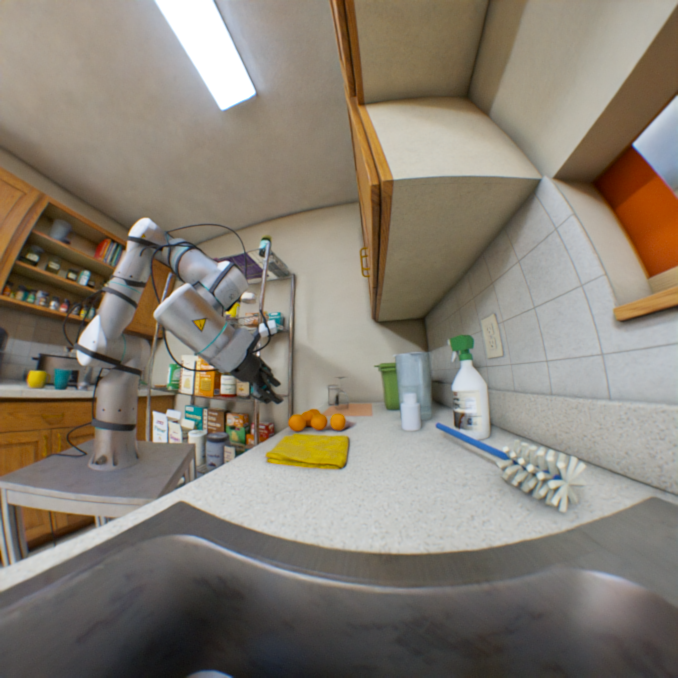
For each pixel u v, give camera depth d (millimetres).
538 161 196
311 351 1167
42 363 601
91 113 450
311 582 90
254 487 222
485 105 252
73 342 923
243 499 192
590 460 136
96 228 917
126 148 705
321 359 1140
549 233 215
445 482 210
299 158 1020
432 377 943
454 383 407
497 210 285
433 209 310
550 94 122
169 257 459
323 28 385
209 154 905
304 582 90
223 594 93
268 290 1357
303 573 96
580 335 181
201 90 557
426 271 541
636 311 98
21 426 375
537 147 186
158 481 346
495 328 403
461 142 251
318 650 64
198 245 1743
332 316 1192
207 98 601
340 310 1190
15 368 536
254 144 897
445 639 52
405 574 89
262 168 1066
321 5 305
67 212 705
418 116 295
